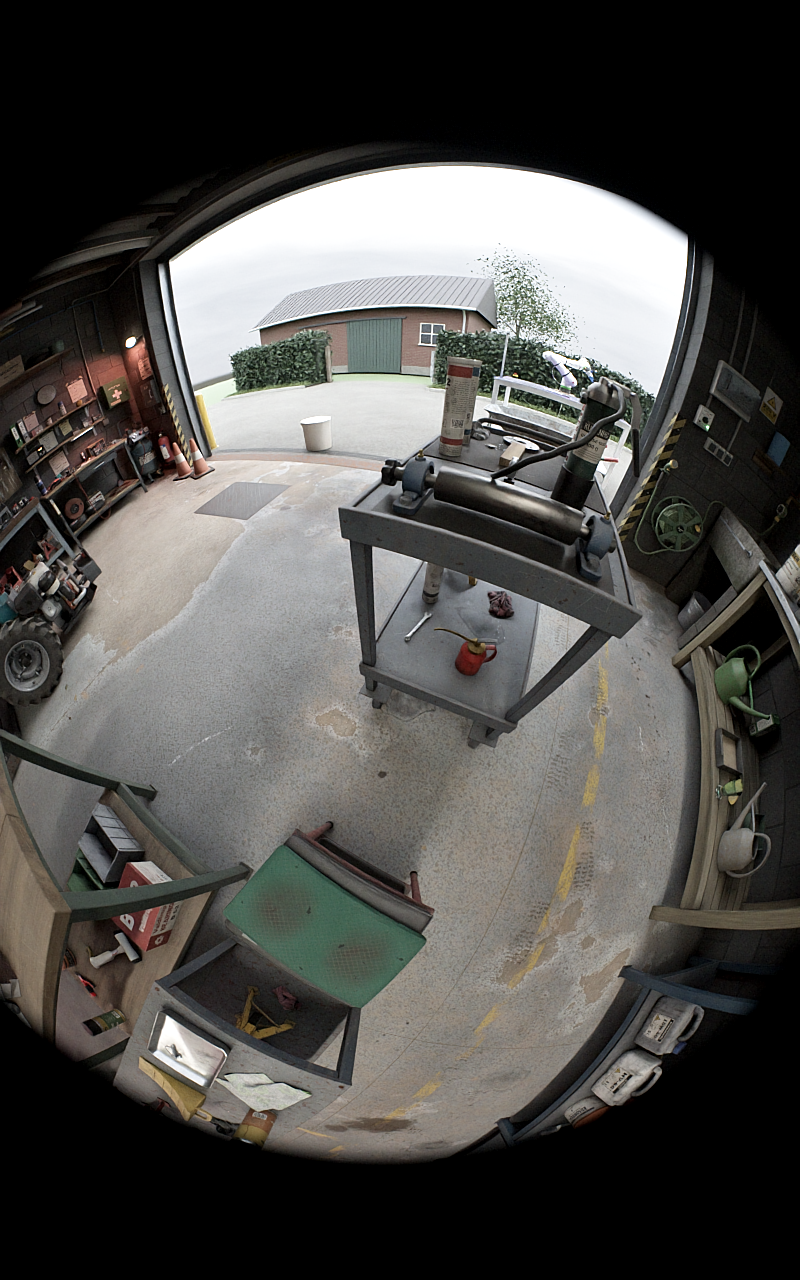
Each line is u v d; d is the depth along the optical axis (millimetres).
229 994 390
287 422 3454
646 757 939
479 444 657
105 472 2088
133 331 950
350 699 1120
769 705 636
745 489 643
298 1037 315
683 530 1070
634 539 1470
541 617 1349
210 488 2208
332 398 4589
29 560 1471
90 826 529
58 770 443
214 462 2648
